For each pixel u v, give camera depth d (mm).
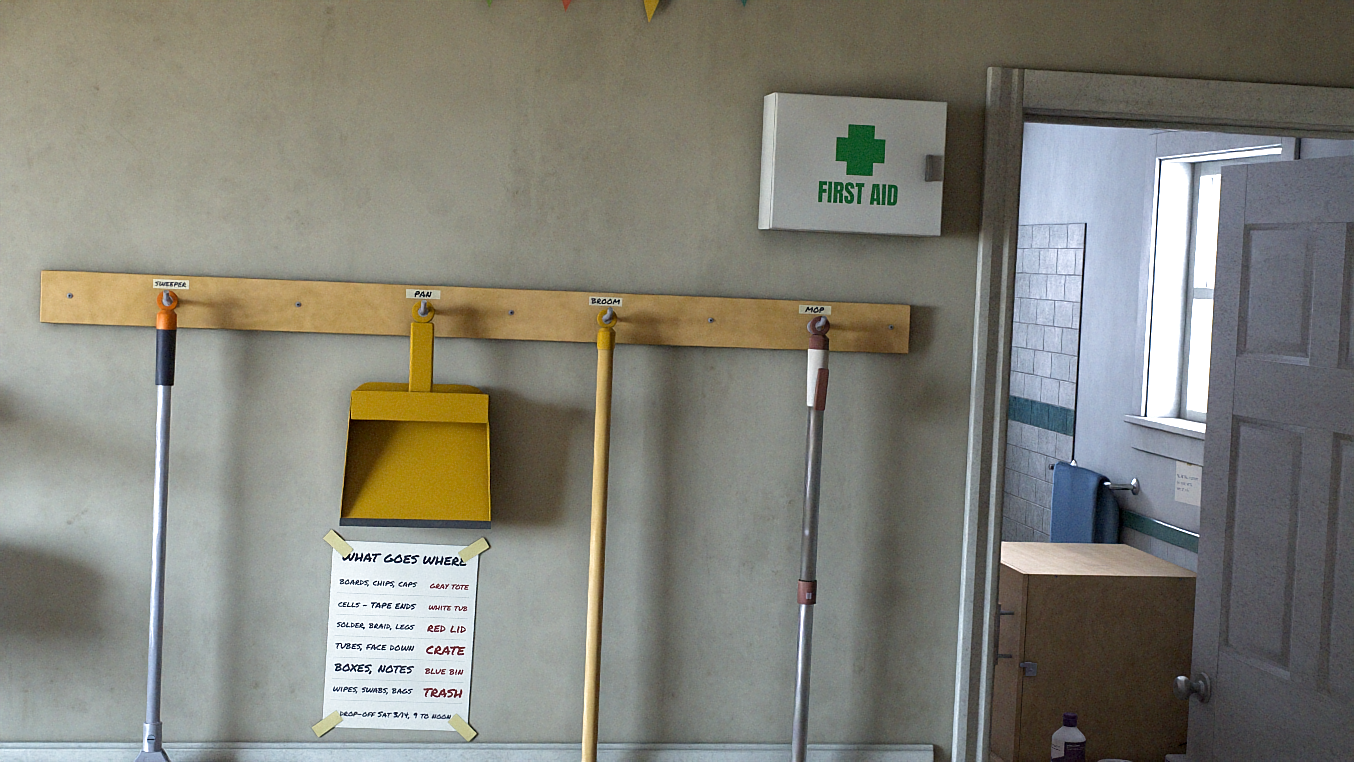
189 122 2803
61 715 2830
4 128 2764
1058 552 4778
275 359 2844
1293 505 3806
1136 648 4471
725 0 2912
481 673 2922
